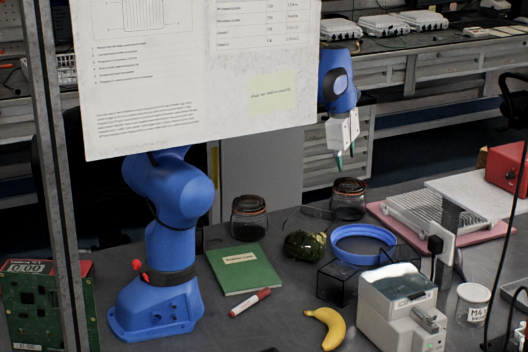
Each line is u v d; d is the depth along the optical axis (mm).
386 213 2062
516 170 1599
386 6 4781
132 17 1113
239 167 3043
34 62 1065
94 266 1755
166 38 1151
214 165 3001
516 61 4510
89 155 1164
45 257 3489
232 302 1662
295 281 1749
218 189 3039
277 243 1926
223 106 1247
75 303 1250
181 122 1220
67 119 2635
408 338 1431
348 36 4198
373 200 2182
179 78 1188
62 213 1176
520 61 4527
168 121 1208
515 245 1927
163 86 1180
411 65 4111
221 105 1244
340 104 1899
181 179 1404
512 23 4745
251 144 3026
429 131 5225
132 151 1197
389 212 2062
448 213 1635
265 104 1285
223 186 3044
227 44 1206
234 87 1243
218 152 2971
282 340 1529
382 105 5245
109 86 1137
